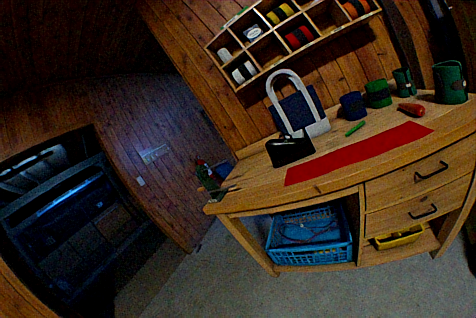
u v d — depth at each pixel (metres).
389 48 0.264
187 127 2.377
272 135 0.816
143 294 1.042
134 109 1.648
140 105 1.746
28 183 1.543
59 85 0.825
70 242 2.018
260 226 1.385
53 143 0.784
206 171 0.622
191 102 2.721
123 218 3.519
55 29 0.371
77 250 2.075
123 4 0.638
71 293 1.233
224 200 0.560
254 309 0.579
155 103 1.982
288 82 0.643
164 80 2.308
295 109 0.555
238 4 0.506
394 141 0.197
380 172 0.203
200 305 0.756
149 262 1.690
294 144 0.480
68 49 0.631
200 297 0.839
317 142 0.507
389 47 0.261
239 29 0.554
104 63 1.169
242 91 0.742
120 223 3.376
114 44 1.025
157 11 0.681
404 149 0.159
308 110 0.527
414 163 0.159
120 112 1.465
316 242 0.689
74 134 0.990
